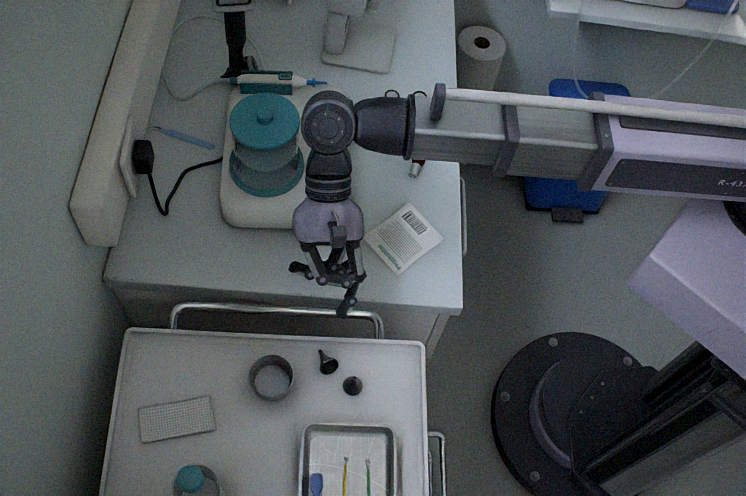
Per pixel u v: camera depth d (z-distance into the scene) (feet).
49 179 2.760
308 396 3.373
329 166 2.968
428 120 2.928
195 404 3.289
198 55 4.311
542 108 2.983
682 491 6.002
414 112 2.896
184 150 3.955
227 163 3.653
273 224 3.676
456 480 5.908
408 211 3.833
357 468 3.222
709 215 3.397
